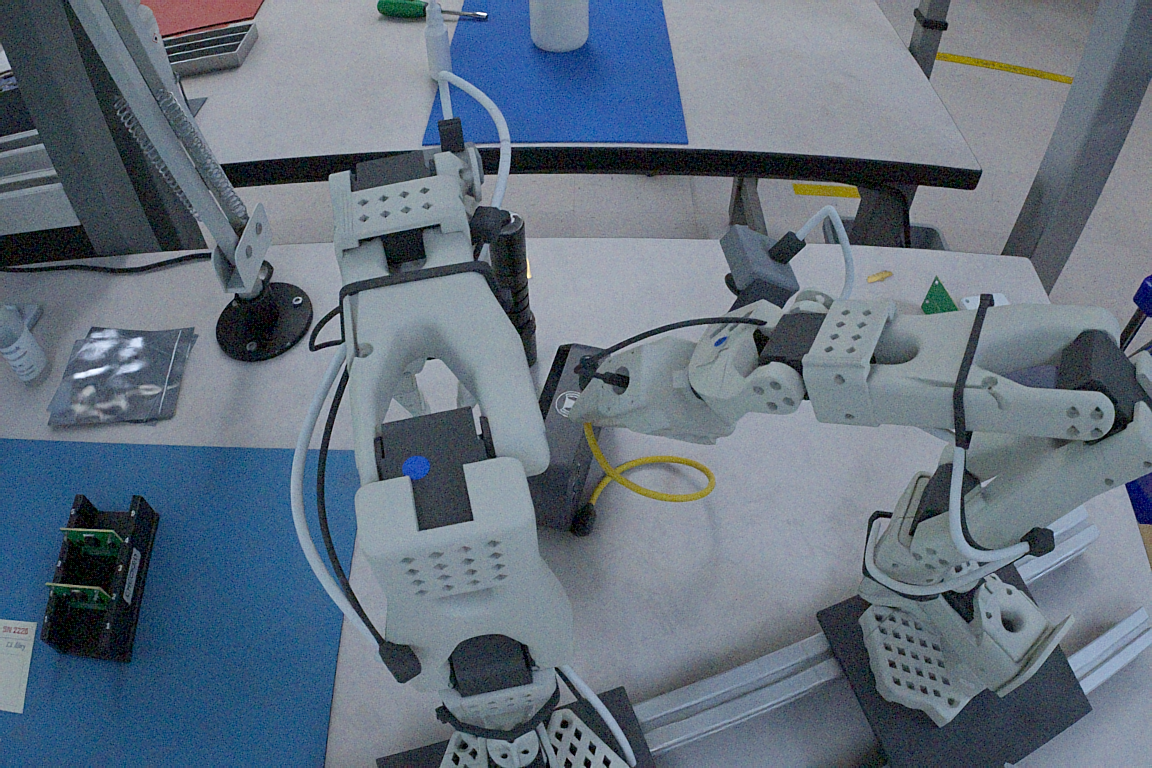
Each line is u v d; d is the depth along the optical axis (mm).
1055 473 278
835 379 312
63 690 448
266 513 539
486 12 1001
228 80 927
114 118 687
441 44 839
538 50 926
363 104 864
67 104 574
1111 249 1926
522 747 345
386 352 265
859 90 882
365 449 238
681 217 1957
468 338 264
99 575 499
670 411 390
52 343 649
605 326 645
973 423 285
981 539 314
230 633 483
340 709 456
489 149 801
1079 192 680
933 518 345
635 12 994
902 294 667
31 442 577
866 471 557
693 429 398
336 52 952
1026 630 364
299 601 499
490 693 328
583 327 644
